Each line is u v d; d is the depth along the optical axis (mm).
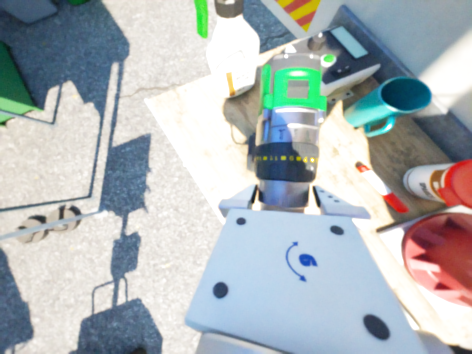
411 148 330
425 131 332
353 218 98
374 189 323
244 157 349
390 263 303
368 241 311
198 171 351
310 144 123
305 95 125
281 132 124
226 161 350
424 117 319
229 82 303
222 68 264
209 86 377
